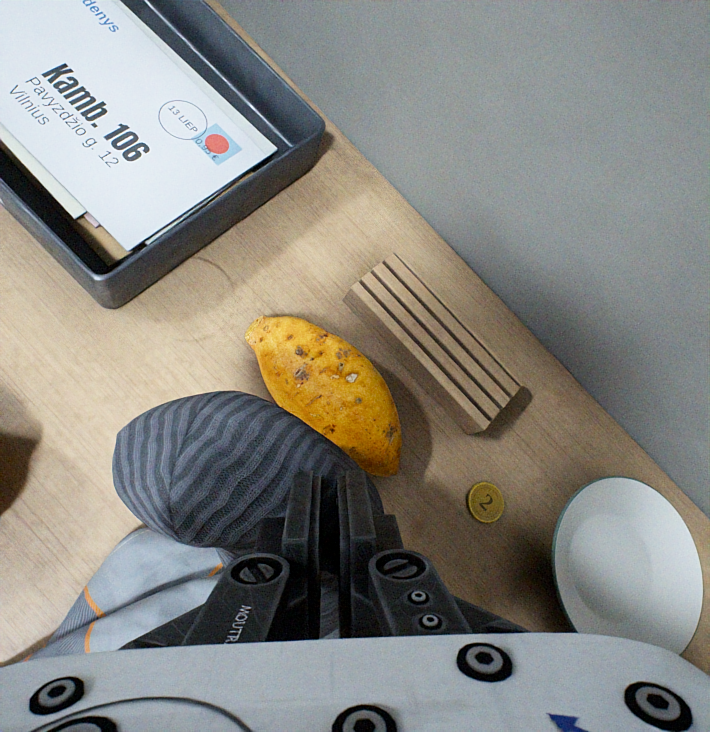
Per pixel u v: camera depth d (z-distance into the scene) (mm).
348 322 353
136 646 86
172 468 148
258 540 122
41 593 261
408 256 382
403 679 62
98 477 283
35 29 337
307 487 131
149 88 348
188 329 321
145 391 303
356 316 356
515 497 348
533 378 380
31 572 262
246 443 153
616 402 382
